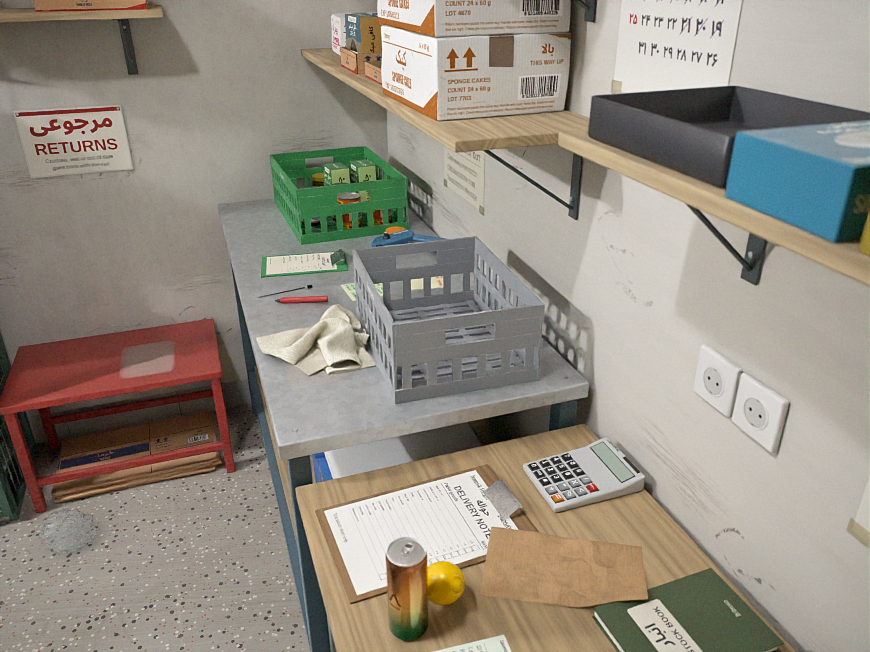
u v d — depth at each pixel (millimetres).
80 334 2573
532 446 1412
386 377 1421
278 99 2456
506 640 1007
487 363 1493
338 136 2579
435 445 1698
